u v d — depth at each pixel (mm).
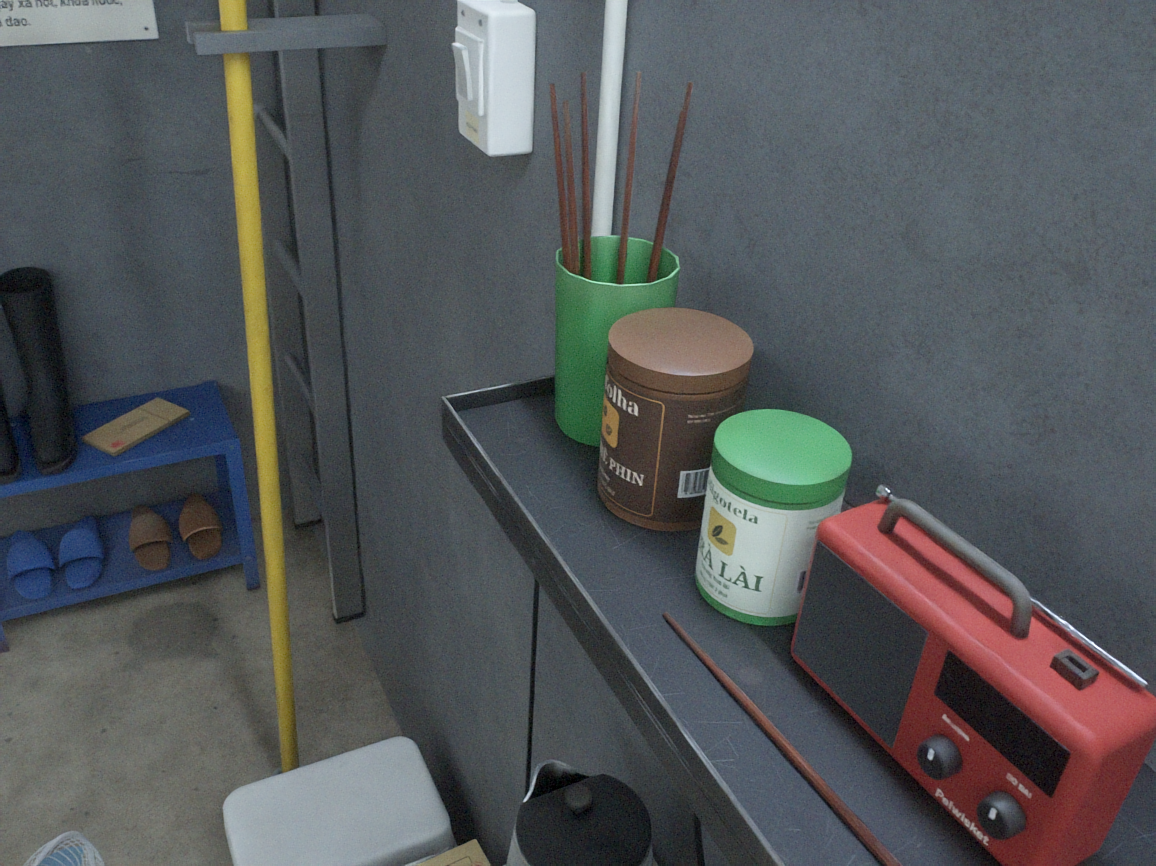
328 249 1940
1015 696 444
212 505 2804
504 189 1165
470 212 1278
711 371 618
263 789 1813
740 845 487
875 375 669
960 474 618
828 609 539
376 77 1518
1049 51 508
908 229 617
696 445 642
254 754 2269
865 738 539
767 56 703
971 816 484
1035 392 556
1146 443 503
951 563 507
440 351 1503
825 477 557
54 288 2410
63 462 2330
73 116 2249
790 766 522
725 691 562
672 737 529
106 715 2339
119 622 2586
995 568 468
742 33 722
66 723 2314
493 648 1560
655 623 604
